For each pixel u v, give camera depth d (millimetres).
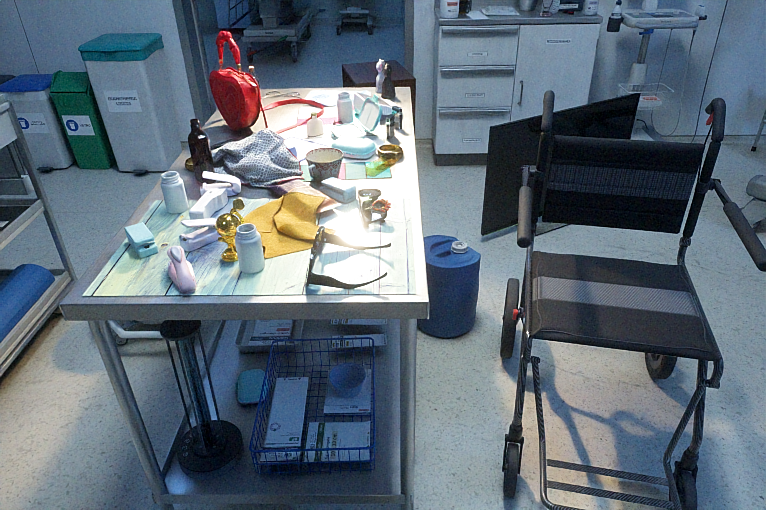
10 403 2017
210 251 1139
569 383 2051
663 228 1753
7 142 2008
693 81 3726
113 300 1008
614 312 1543
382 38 6969
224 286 1036
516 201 2858
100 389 2067
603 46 3616
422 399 1999
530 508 1639
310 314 1007
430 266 2108
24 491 1716
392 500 1323
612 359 2152
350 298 1001
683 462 1552
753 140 3931
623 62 3667
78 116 3540
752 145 3897
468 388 2039
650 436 1847
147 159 3625
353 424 1506
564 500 1659
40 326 2165
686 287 1636
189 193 1366
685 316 1524
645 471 1736
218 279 1055
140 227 1157
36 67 3736
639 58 3389
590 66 3294
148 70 3363
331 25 7679
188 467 1380
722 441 1825
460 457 1791
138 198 3376
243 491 1362
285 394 1579
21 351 2249
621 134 3018
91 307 1005
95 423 1934
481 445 1829
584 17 3151
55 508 1666
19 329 2065
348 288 1020
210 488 1370
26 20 3579
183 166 1504
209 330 2337
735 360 2135
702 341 1440
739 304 2420
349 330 1857
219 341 1822
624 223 1772
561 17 3158
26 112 3522
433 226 3031
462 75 3331
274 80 5474
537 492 1682
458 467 1760
